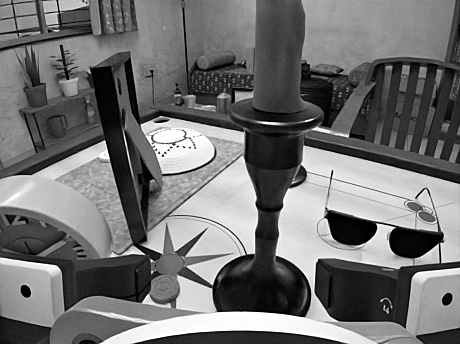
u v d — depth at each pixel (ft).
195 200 1.287
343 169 1.504
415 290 0.168
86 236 0.639
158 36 9.191
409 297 0.174
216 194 1.326
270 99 0.494
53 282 0.169
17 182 0.618
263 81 0.487
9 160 6.105
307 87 5.890
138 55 8.736
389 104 3.118
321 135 1.772
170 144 1.527
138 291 0.347
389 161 1.520
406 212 1.151
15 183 0.614
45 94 5.954
